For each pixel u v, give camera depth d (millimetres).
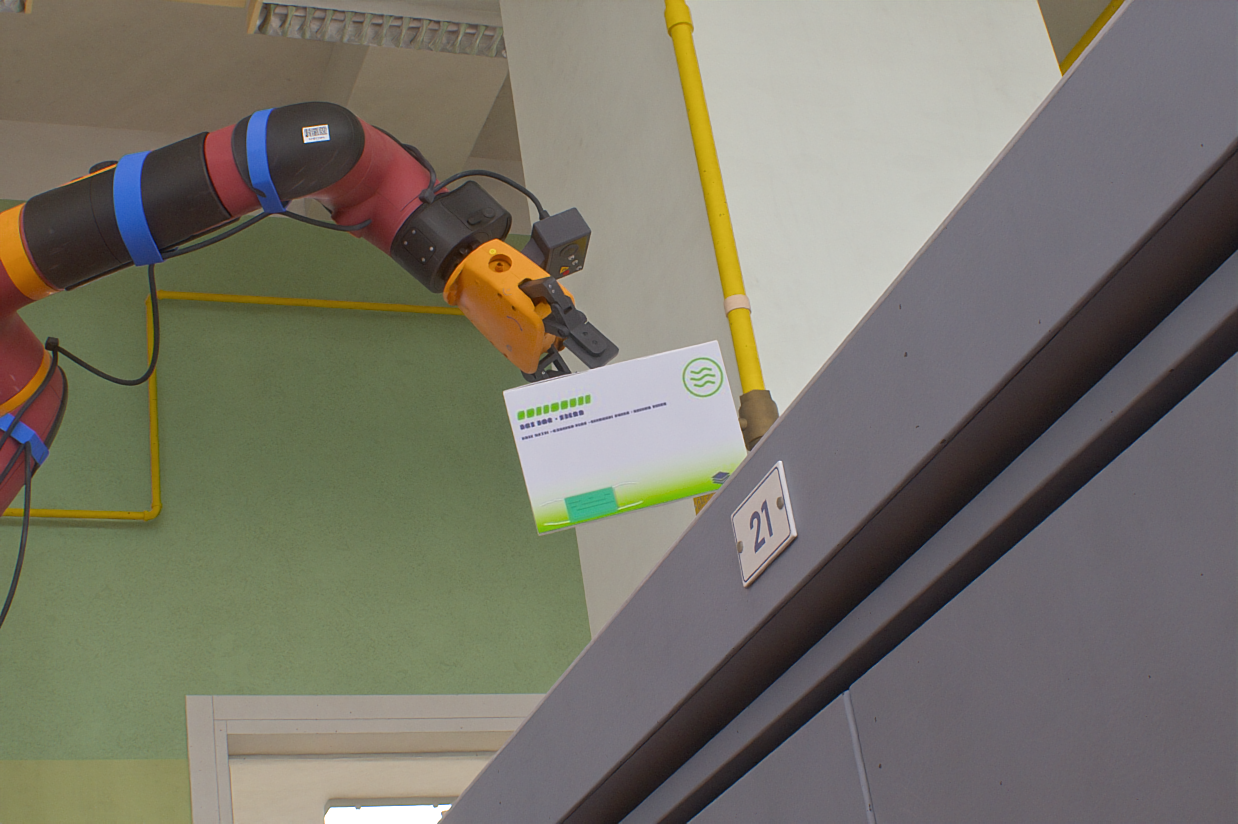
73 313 5069
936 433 788
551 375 1821
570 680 1180
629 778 1130
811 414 894
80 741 4510
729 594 970
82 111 5314
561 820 1189
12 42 5013
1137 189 666
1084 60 699
